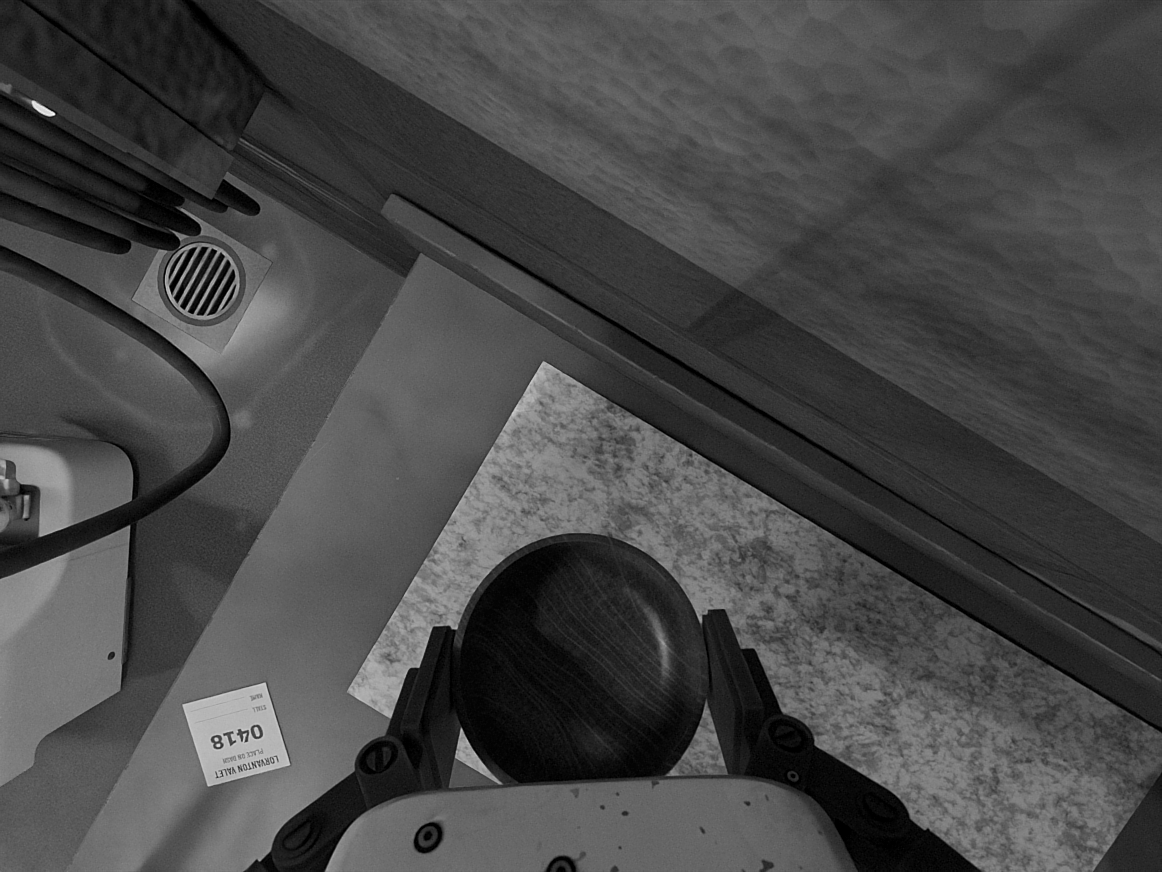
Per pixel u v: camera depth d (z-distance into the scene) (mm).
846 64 66
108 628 1236
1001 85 57
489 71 117
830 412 223
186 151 213
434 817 107
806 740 134
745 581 375
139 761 396
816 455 299
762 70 74
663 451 373
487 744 164
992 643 372
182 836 398
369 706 390
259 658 390
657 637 188
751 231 118
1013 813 377
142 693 1315
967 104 62
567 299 299
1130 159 57
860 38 61
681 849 98
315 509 384
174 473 1289
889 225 89
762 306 155
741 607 376
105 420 1288
